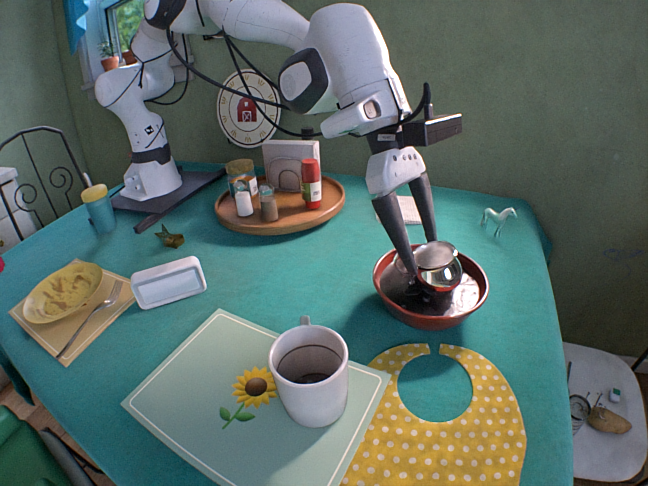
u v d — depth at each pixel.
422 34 0.807
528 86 0.762
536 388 0.344
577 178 0.822
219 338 0.456
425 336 0.451
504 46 0.733
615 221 0.821
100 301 0.526
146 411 0.345
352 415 0.346
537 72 0.730
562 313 1.064
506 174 0.919
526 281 0.522
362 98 0.368
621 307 0.938
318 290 0.551
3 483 0.341
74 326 0.466
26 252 0.700
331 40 0.363
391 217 0.396
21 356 0.388
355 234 0.702
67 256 0.674
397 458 0.301
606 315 0.982
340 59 0.367
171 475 0.276
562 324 1.086
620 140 0.706
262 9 0.463
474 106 0.858
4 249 1.005
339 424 0.337
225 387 0.383
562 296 1.032
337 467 0.292
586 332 1.054
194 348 0.439
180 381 0.388
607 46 0.600
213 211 0.834
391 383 0.385
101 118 1.546
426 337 0.449
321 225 0.742
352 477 0.285
